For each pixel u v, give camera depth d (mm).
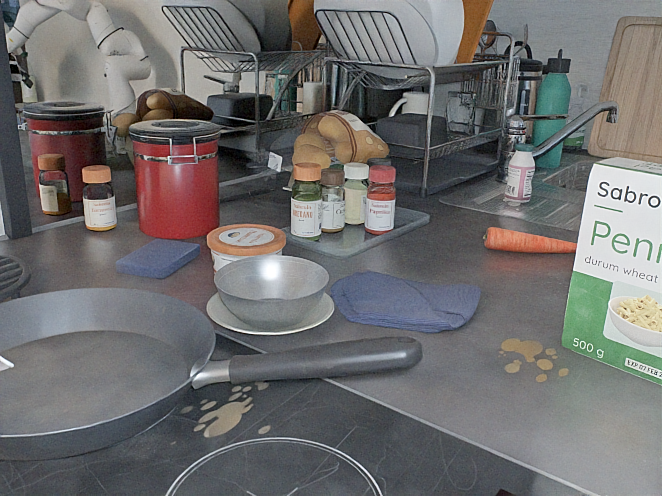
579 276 608
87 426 417
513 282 795
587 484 446
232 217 1013
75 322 614
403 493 425
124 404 502
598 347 609
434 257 871
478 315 701
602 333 603
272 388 540
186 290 738
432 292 725
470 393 552
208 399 521
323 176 915
